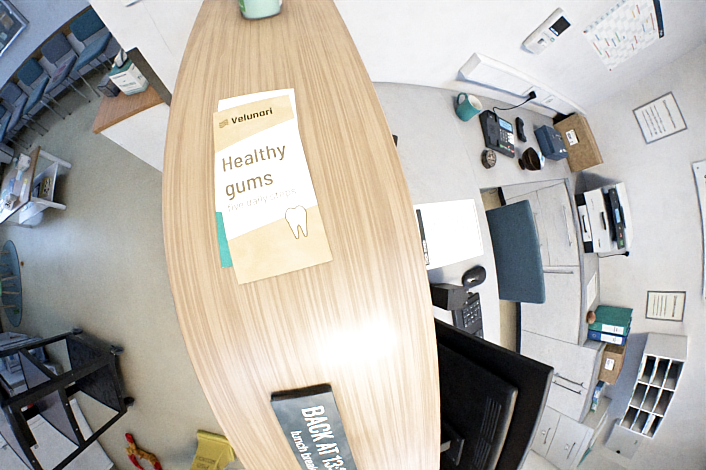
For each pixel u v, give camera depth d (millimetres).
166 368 1014
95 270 991
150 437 838
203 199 191
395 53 532
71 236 958
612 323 574
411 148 645
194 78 205
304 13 248
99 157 1087
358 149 223
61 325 805
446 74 638
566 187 882
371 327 201
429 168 646
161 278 1107
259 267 191
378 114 234
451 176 657
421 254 218
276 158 206
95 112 1100
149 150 722
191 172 192
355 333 198
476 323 590
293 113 216
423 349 205
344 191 214
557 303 1007
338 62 238
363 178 219
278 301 191
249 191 198
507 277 628
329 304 198
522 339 1332
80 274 946
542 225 1134
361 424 183
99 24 602
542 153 800
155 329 1046
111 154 1115
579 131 717
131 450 692
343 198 213
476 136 711
